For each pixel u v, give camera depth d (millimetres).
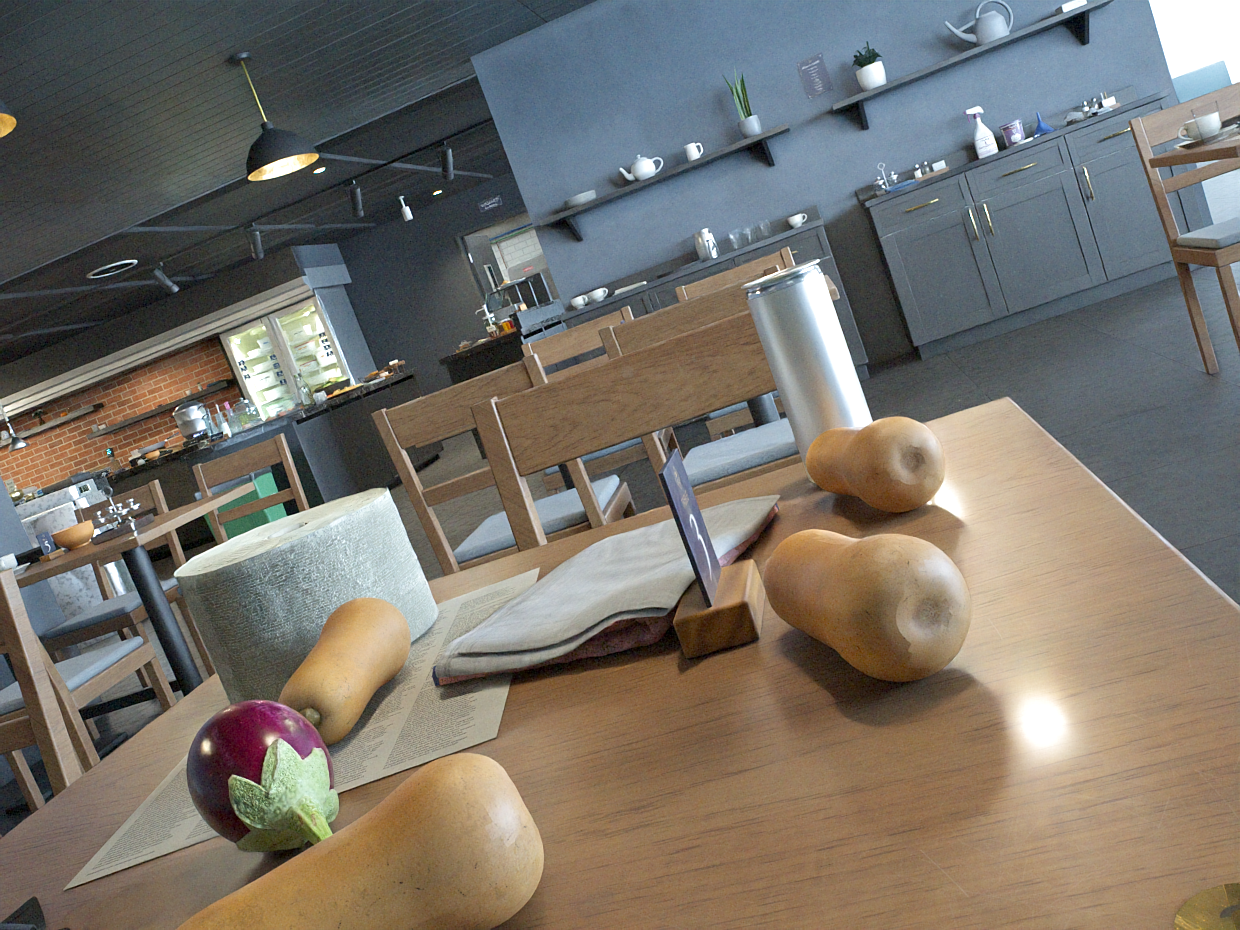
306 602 739
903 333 6285
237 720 499
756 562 673
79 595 6796
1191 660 374
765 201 6276
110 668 3077
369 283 12284
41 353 11925
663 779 432
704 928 326
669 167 6335
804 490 807
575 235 6514
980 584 508
